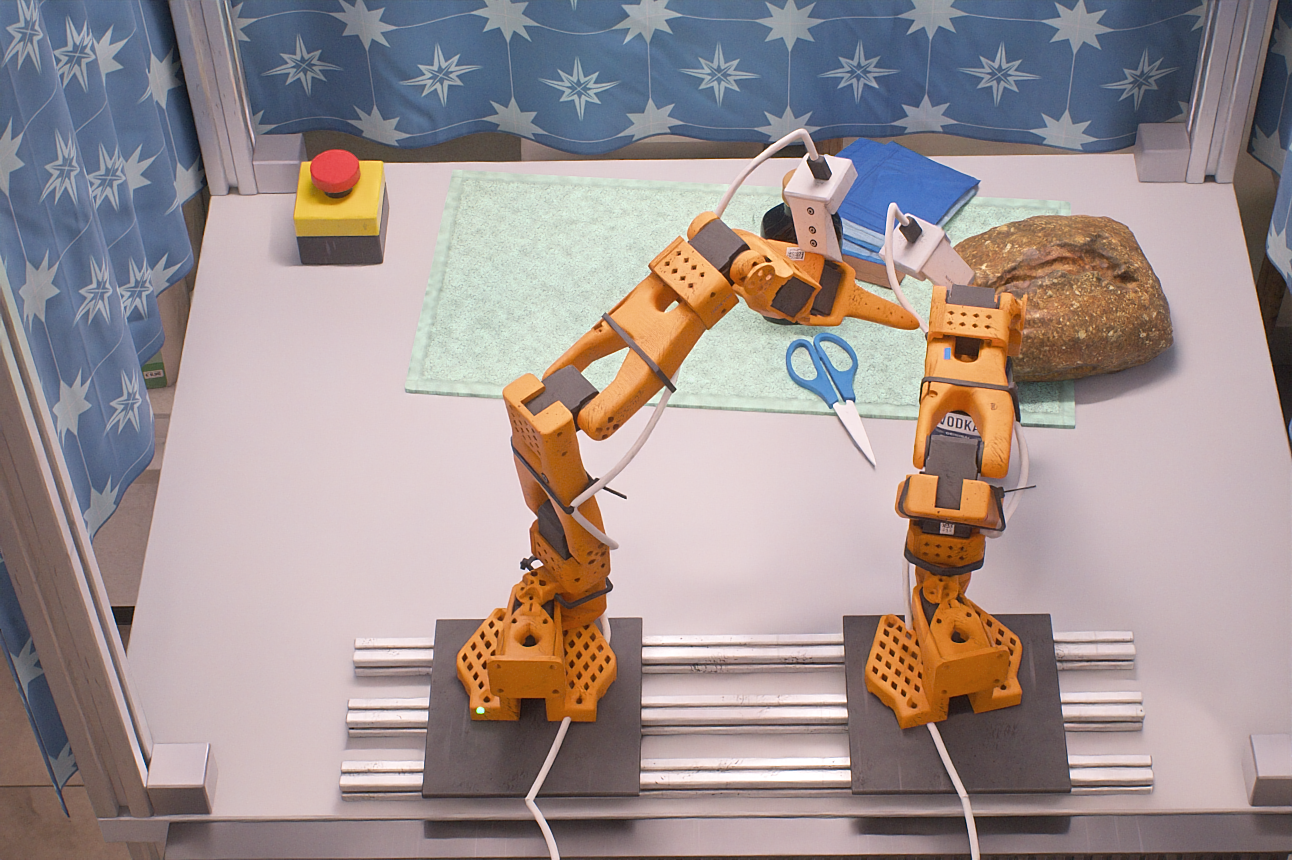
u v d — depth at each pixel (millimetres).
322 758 1710
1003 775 1659
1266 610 1778
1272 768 1647
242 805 1686
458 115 2113
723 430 1903
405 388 1937
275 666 1763
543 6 2005
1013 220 2043
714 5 2012
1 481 1417
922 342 1954
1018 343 1659
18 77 1576
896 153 2087
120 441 1843
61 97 1641
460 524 1846
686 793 1677
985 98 2080
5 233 1605
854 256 2011
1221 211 2051
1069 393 1915
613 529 1840
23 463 1403
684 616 1785
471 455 1891
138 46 1857
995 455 1536
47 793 2703
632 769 1668
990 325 1606
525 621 1662
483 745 1683
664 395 1571
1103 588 1794
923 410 1563
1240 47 1971
